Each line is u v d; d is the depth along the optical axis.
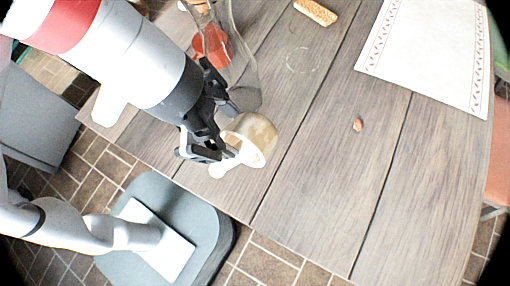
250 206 0.418
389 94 0.468
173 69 0.210
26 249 1.235
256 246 1.077
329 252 0.366
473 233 0.334
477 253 0.884
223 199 0.431
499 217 0.920
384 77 0.481
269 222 0.401
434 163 0.395
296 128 0.469
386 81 0.482
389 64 0.493
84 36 0.153
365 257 0.354
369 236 0.366
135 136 0.523
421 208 0.369
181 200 0.920
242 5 0.662
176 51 0.216
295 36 0.576
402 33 0.525
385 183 0.398
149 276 0.813
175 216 0.896
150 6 2.060
